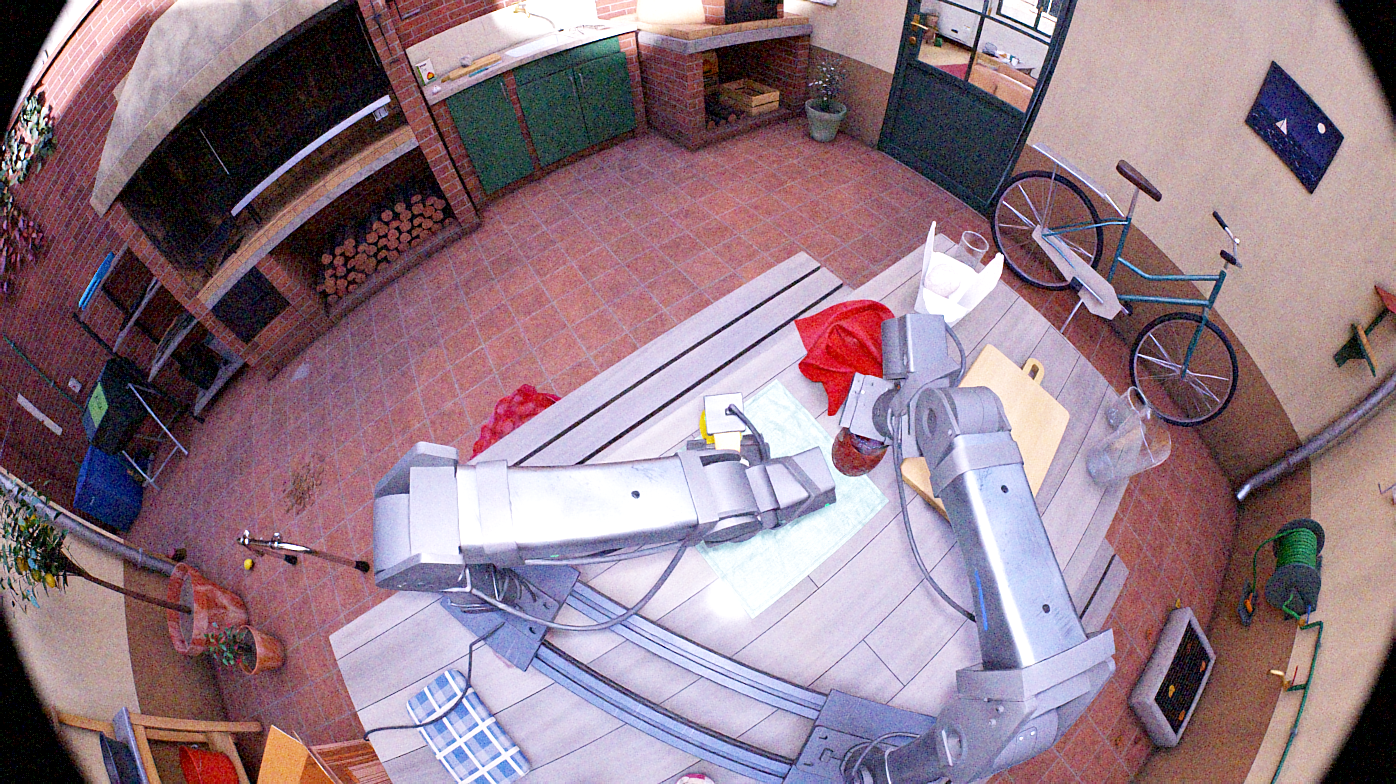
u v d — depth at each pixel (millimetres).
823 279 1316
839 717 441
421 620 558
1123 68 895
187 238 1050
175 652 599
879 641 532
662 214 2230
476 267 2115
